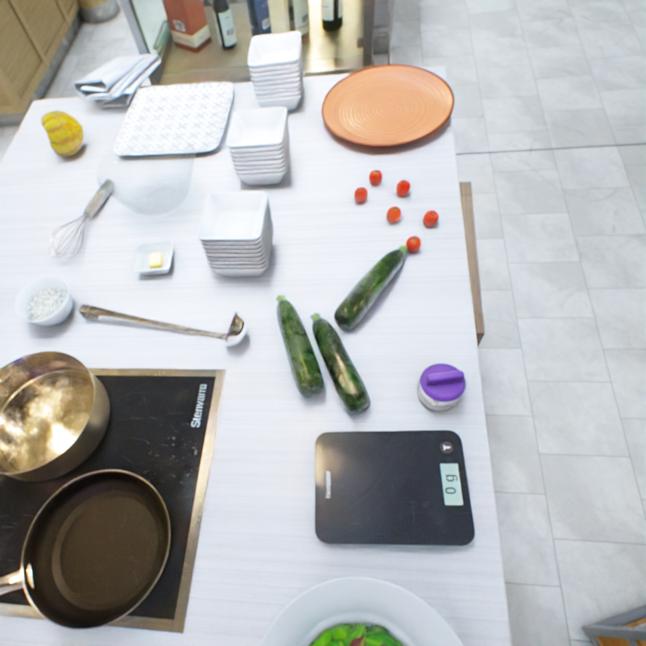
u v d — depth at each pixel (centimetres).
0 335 85.1
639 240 187.8
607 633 119.1
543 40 254.6
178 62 129.6
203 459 68.8
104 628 60.3
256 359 75.8
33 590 59.8
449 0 284.2
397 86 102.0
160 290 85.1
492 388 167.2
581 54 245.1
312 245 85.4
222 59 127.4
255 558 61.8
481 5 277.4
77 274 89.6
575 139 217.7
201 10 124.6
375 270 75.3
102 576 62.5
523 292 183.6
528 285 184.8
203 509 65.6
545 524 144.8
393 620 53.2
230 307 81.3
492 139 224.6
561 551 140.9
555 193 204.4
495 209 204.6
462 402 68.0
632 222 192.2
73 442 65.5
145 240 91.5
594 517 144.0
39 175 105.3
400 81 102.4
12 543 66.7
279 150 85.2
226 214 79.9
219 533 63.9
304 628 53.3
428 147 93.2
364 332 75.5
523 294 183.2
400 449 64.2
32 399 76.9
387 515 60.4
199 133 103.5
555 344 171.8
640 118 218.6
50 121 98.7
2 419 75.7
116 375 77.5
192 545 63.4
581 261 186.8
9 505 69.4
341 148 96.4
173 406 73.5
